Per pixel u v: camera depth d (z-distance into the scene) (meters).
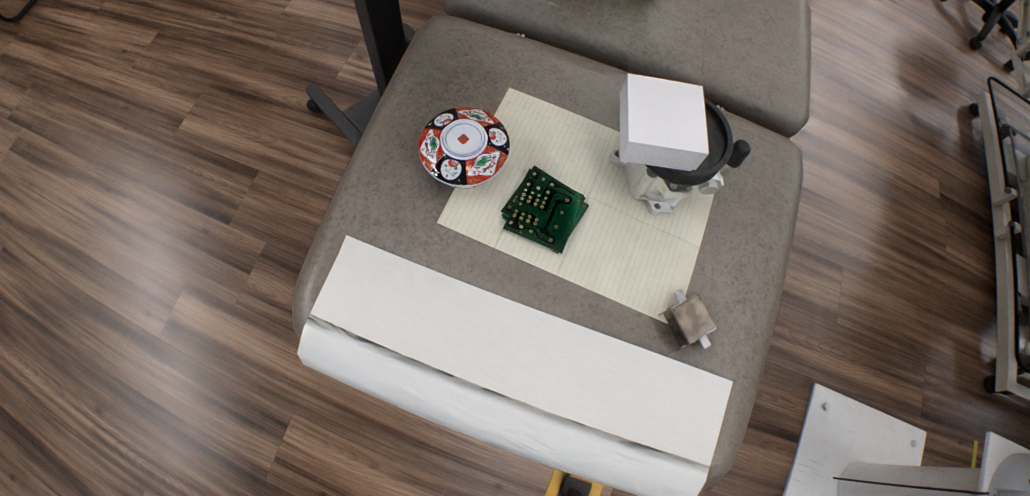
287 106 1.370
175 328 1.139
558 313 0.597
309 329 0.577
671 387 0.568
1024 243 1.218
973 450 1.073
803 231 1.292
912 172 1.388
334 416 1.090
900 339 1.189
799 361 1.165
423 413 0.579
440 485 1.048
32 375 1.065
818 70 1.510
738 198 0.660
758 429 1.105
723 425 0.557
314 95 1.281
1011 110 1.546
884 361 1.167
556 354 0.579
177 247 1.212
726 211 0.652
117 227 1.225
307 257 0.630
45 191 1.256
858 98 1.480
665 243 0.632
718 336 0.594
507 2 0.776
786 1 0.816
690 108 0.499
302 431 1.074
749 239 0.641
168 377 1.095
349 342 0.574
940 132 1.461
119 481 0.996
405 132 0.677
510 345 0.581
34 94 1.385
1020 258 1.183
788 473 1.066
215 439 1.053
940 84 1.549
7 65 1.436
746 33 0.773
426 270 0.607
